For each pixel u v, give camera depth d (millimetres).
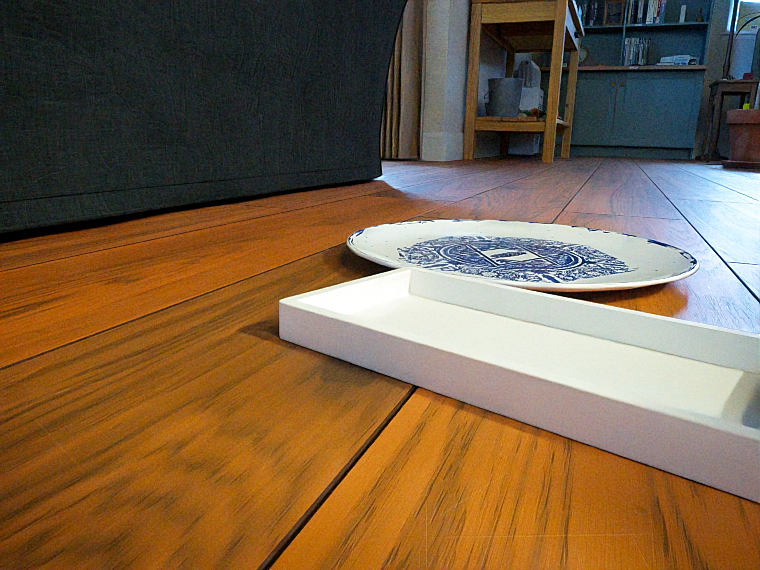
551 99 3049
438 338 327
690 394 262
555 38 2974
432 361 263
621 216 928
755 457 186
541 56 5308
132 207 731
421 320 359
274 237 658
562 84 5001
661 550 167
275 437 224
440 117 2944
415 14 2773
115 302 395
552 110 3059
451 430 233
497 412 247
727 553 166
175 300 403
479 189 1358
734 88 4097
